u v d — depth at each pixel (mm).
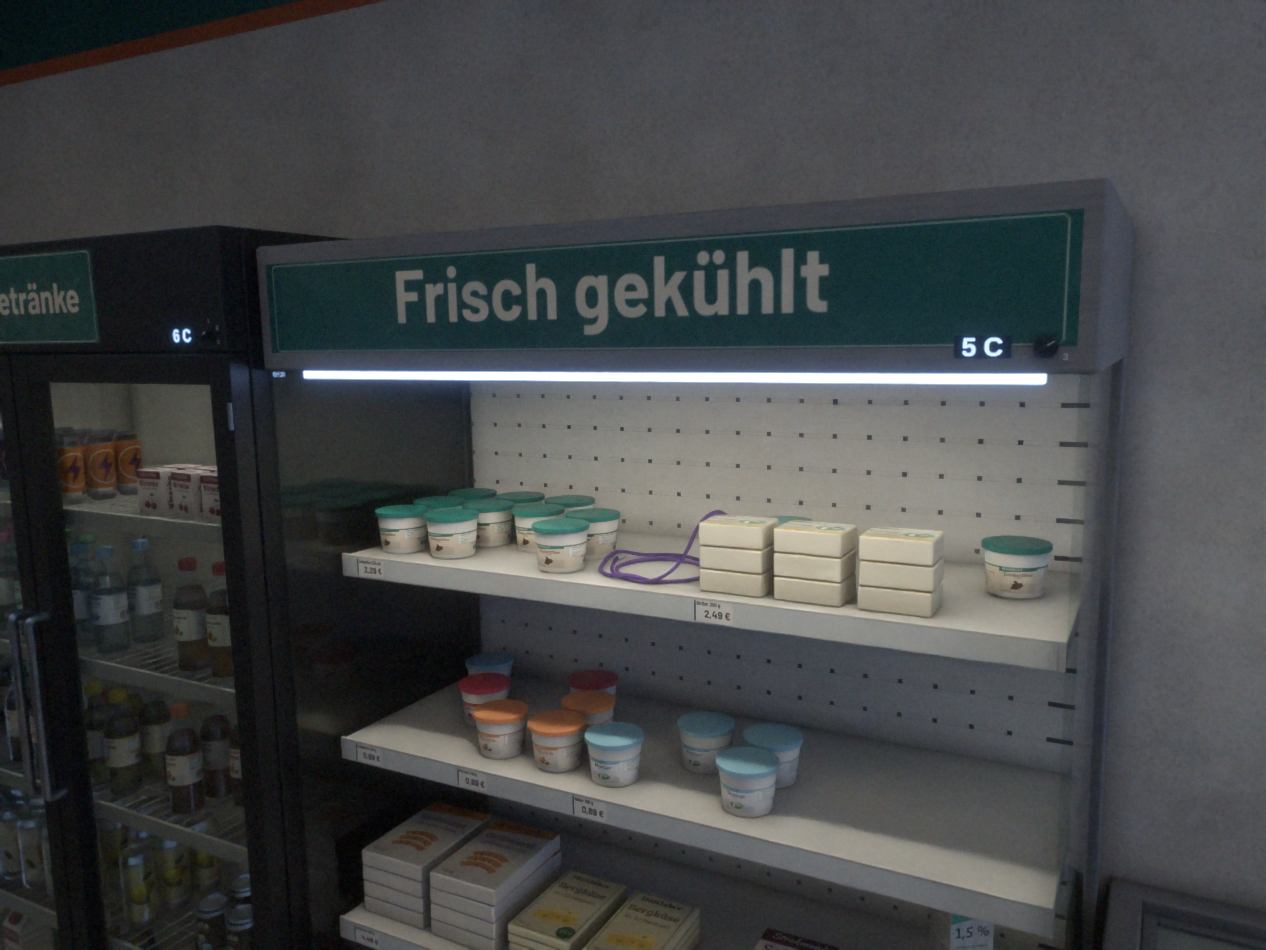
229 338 1571
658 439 1857
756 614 1384
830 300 1154
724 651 1853
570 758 1624
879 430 1656
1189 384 1521
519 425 2013
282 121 2329
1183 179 1488
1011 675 1609
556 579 1542
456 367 1430
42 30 2693
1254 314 1469
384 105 2180
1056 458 1531
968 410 1583
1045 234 1037
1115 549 1545
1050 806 1485
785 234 1169
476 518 1723
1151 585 1585
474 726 1824
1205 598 1551
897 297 1118
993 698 1628
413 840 1834
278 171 2357
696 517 1842
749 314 1204
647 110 1884
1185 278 1504
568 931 1640
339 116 2245
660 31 1850
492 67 2035
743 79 1787
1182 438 1535
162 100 2511
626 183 1927
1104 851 1676
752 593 1429
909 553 1313
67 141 2710
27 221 2844
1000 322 1069
